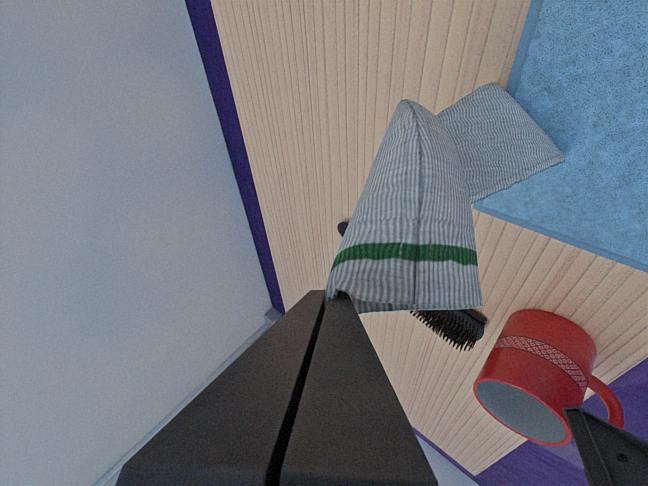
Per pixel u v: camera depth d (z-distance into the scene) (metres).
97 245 0.483
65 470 0.622
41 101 0.365
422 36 0.261
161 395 0.739
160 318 0.637
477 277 0.133
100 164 0.439
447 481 0.703
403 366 0.608
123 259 0.524
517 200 0.284
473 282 0.130
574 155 0.237
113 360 0.595
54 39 0.352
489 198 0.300
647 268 0.247
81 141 0.411
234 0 0.370
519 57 0.225
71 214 0.438
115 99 0.419
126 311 0.571
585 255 0.274
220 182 0.605
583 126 0.224
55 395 0.537
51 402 0.537
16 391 0.485
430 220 0.125
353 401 0.056
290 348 0.078
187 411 0.054
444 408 0.595
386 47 0.285
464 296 0.126
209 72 0.487
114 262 0.514
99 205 0.460
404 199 0.125
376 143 0.352
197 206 0.589
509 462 0.557
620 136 0.214
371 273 0.122
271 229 0.647
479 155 0.206
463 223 0.133
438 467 0.721
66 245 0.450
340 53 0.319
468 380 0.493
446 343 0.476
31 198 0.397
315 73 0.353
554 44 0.209
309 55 0.344
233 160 0.594
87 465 0.660
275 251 0.695
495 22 0.225
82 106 0.396
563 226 0.270
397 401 0.056
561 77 0.217
